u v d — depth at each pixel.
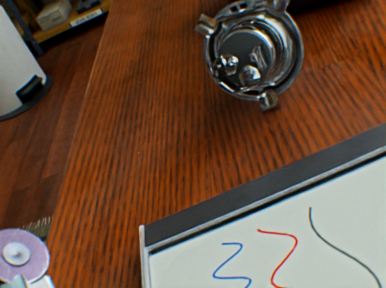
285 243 0.172
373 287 0.147
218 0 0.367
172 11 0.387
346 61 0.251
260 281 0.165
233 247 0.181
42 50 3.293
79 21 3.105
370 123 0.212
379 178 0.176
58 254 0.232
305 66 0.262
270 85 0.247
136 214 0.230
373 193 0.172
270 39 0.226
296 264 0.164
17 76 2.665
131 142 0.275
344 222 0.169
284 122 0.236
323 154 0.194
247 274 0.169
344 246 0.162
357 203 0.172
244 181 0.218
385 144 0.185
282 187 0.190
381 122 0.210
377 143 0.187
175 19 0.373
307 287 0.156
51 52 3.191
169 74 0.314
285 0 0.228
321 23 0.287
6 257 0.116
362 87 0.231
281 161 0.217
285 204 0.185
